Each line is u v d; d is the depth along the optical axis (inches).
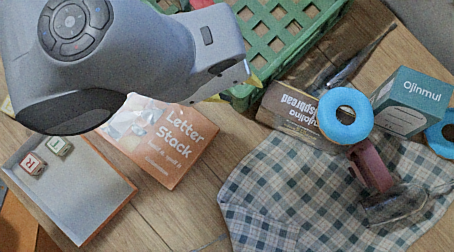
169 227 45.04
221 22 24.80
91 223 45.08
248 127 45.74
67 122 23.23
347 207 44.88
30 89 22.39
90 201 45.26
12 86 23.14
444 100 37.86
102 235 45.08
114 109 23.59
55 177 45.52
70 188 45.40
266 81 43.55
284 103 40.62
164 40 22.65
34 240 52.29
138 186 45.42
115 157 45.70
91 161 45.59
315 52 46.27
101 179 45.42
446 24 43.64
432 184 44.94
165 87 24.24
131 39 20.98
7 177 45.71
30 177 45.56
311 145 44.75
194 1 41.60
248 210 44.86
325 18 39.69
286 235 44.66
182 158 44.65
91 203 45.24
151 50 22.00
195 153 44.67
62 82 21.76
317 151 45.39
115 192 45.29
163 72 23.51
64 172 45.54
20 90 22.74
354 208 44.86
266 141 45.53
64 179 45.48
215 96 31.98
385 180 40.61
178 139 44.81
